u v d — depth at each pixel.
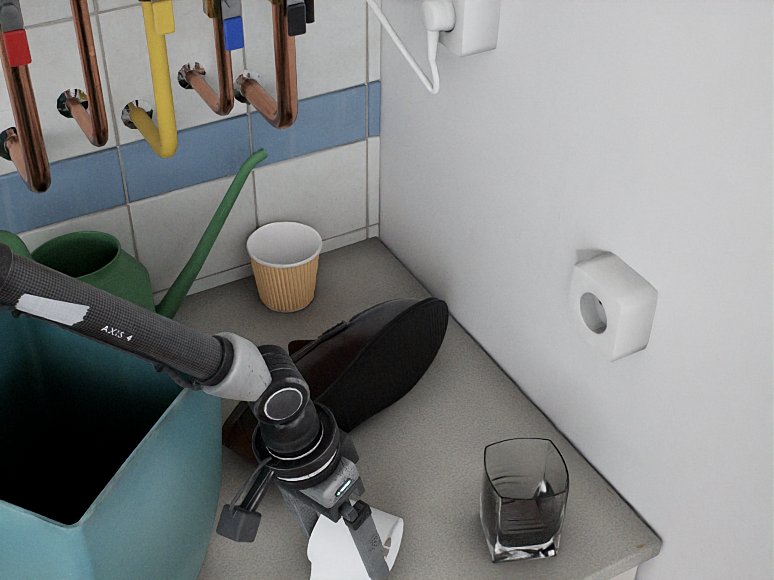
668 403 0.991
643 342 0.986
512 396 1.214
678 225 0.904
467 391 1.219
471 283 1.262
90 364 0.926
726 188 0.840
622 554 1.047
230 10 1.005
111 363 0.915
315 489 0.873
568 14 0.949
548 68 0.999
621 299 0.944
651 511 1.070
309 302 1.329
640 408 1.033
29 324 0.928
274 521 1.073
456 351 1.271
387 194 1.392
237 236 1.333
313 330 1.297
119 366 0.913
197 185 1.265
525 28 1.012
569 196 1.032
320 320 1.312
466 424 1.179
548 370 1.165
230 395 0.788
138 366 0.903
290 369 0.818
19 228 1.179
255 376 0.789
